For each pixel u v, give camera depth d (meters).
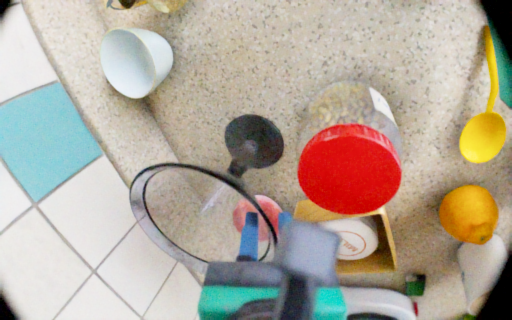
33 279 0.218
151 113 0.389
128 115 0.346
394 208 0.335
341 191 0.199
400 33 0.226
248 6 0.261
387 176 0.179
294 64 0.279
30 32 0.245
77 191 0.280
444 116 0.251
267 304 0.111
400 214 0.337
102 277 0.288
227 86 0.321
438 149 0.272
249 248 0.170
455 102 0.240
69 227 0.264
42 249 0.234
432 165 0.285
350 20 0.236
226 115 0.345
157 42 0.270
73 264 0.260
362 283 0.444
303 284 0.088
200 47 0.304
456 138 0.258
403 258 0.379
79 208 0.279
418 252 0.362
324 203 0.212
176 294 0.389
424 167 0.290
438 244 0.342
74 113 0.289
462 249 0.318
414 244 0.357
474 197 0.247
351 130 0.178
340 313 0.114
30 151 0.239
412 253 0.367
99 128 0.304
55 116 0.268
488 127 0.235
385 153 0.170
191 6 0.280
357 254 0.351
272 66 0.288
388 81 0.254
